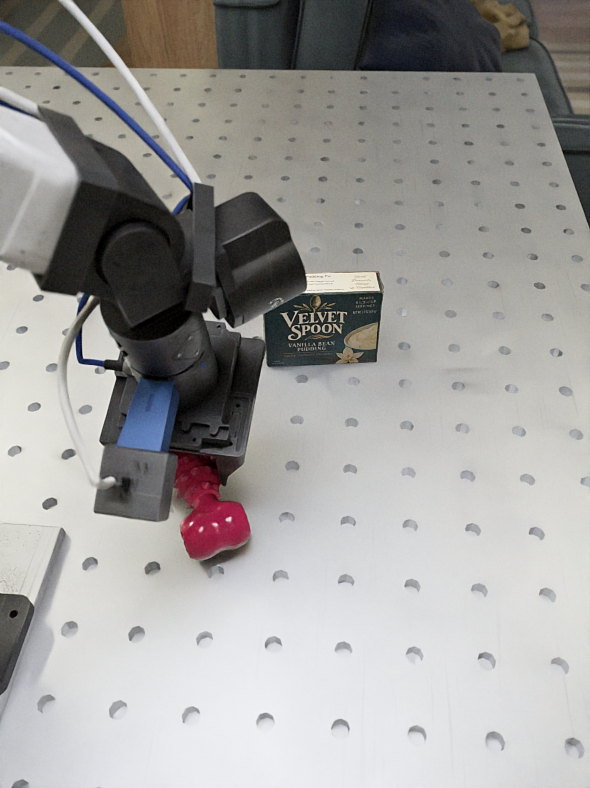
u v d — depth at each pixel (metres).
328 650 0.481
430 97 1.053
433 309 0.722
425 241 0.803
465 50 1.528
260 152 0.952
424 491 0.569
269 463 0.592
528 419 0.618
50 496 0.574
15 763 0.437
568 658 0.473
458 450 0.596
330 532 0.545
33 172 0.292
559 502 0.558
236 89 1.090
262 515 0.557
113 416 0.503
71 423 0.370
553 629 0.487
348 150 0.950
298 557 0.530
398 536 0.541
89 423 0.627
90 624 0.498
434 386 0.648
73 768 0.434
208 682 0.468
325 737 0.443
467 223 0.826
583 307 0.718
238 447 0.486
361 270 0.769
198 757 0.437
